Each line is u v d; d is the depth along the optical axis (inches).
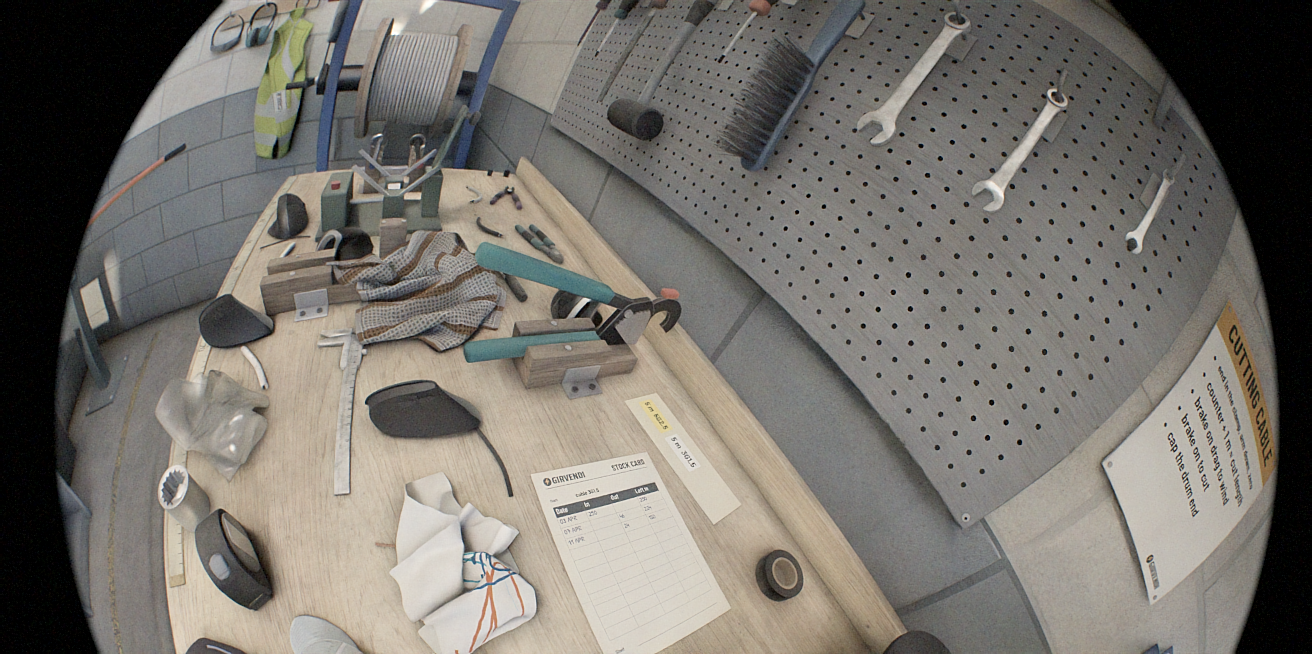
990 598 10.95
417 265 16.12
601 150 23.18
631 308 17.74
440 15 26.26
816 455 17.09
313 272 11.45
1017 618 9.80
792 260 15.13
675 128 17.77
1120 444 6.14
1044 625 8.66
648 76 17.94
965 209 9.00
